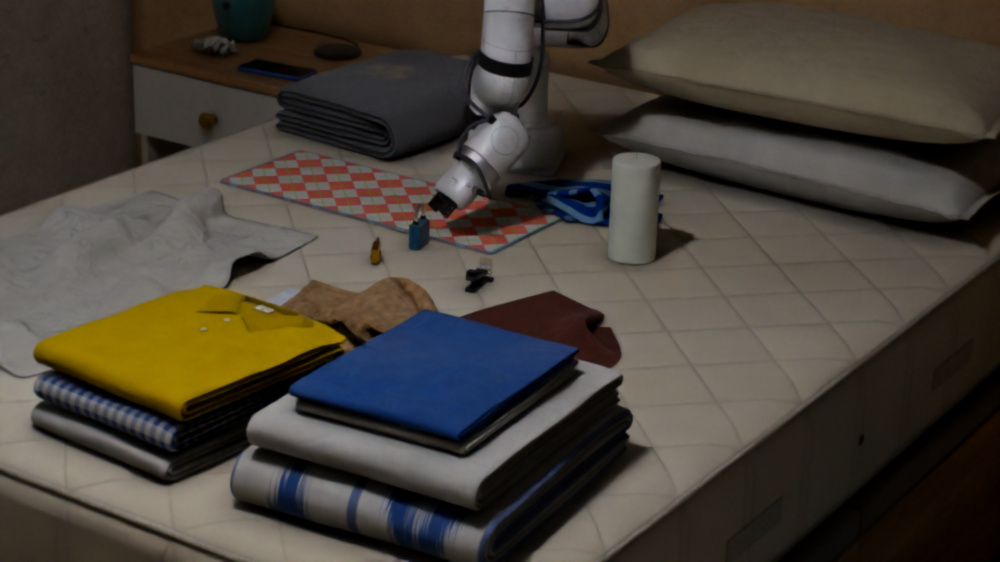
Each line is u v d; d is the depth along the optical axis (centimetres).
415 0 429.2
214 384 239.7
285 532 228.8
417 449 223.1
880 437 291.1
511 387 231.1
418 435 223.5
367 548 226.0
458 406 226.0
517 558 224.9
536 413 232.9
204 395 238.7
